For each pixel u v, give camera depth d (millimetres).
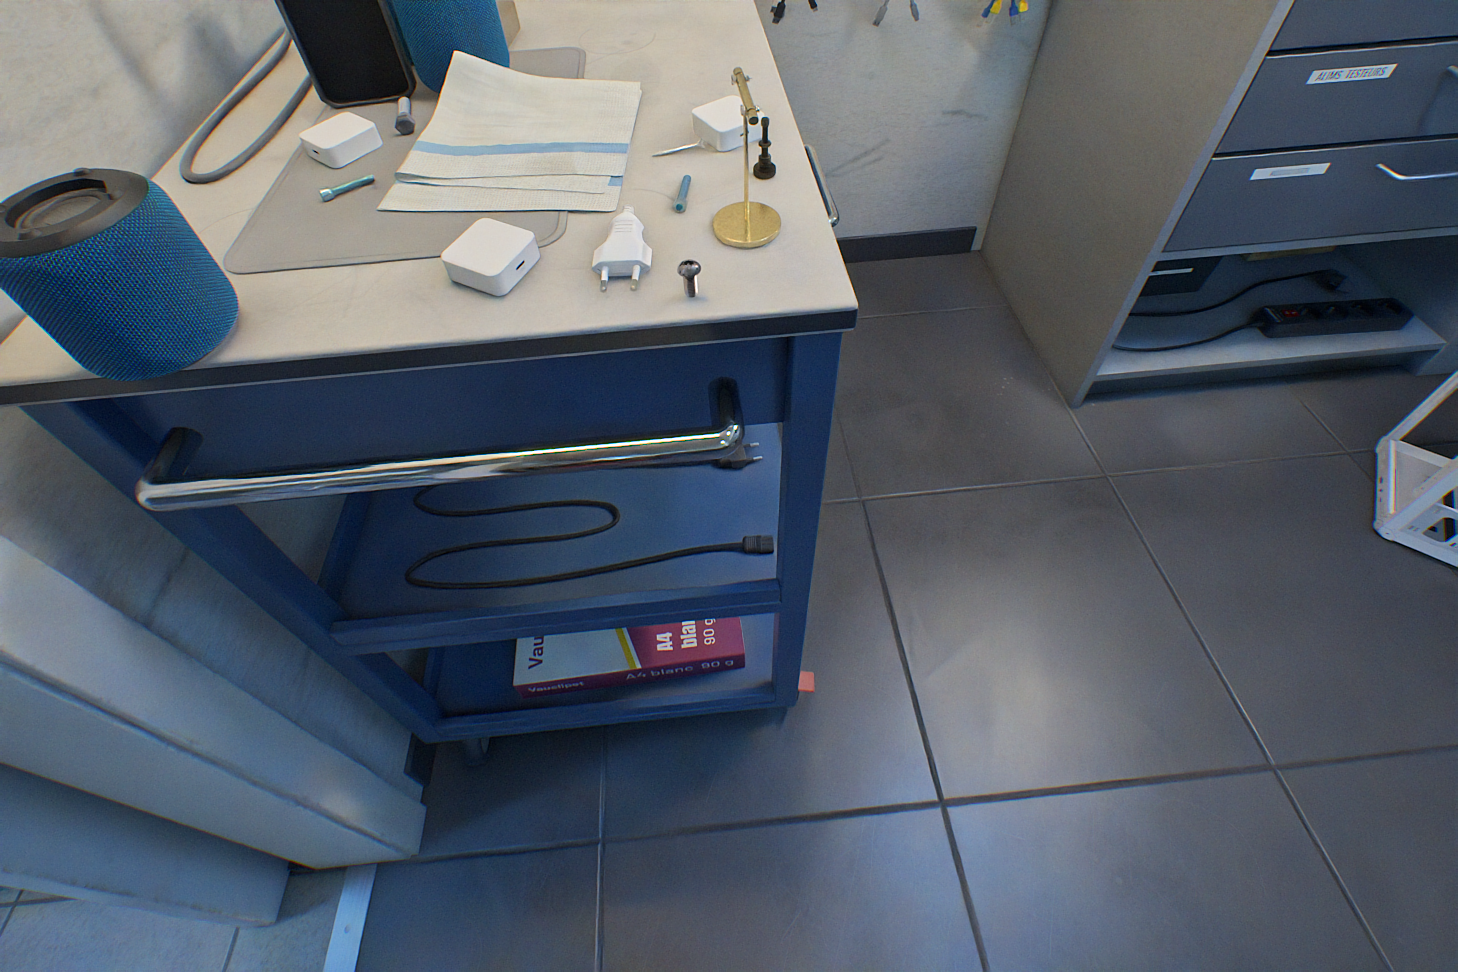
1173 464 1266
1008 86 1423
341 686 777
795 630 738
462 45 559
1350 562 1122
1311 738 950
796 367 438
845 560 1163
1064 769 937
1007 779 932
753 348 452
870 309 1594
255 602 597
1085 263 1267
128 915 871
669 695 886
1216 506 1203
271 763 631
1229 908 829
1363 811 890
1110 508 1209
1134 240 1123
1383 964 789
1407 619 1055
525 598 701
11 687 429
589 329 393
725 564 717
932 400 1397
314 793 691
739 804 926
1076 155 1265
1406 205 1062
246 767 598
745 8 723
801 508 560
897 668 1038
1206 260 1374
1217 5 911
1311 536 1156
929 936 823
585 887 871
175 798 624
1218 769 929
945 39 1342
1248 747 946
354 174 518
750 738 981
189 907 723
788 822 909
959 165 1549
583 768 964
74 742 505
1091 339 1270
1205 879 849
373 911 863
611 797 938
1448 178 981
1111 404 1370
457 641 687
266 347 392
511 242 420
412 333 395
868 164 1528
